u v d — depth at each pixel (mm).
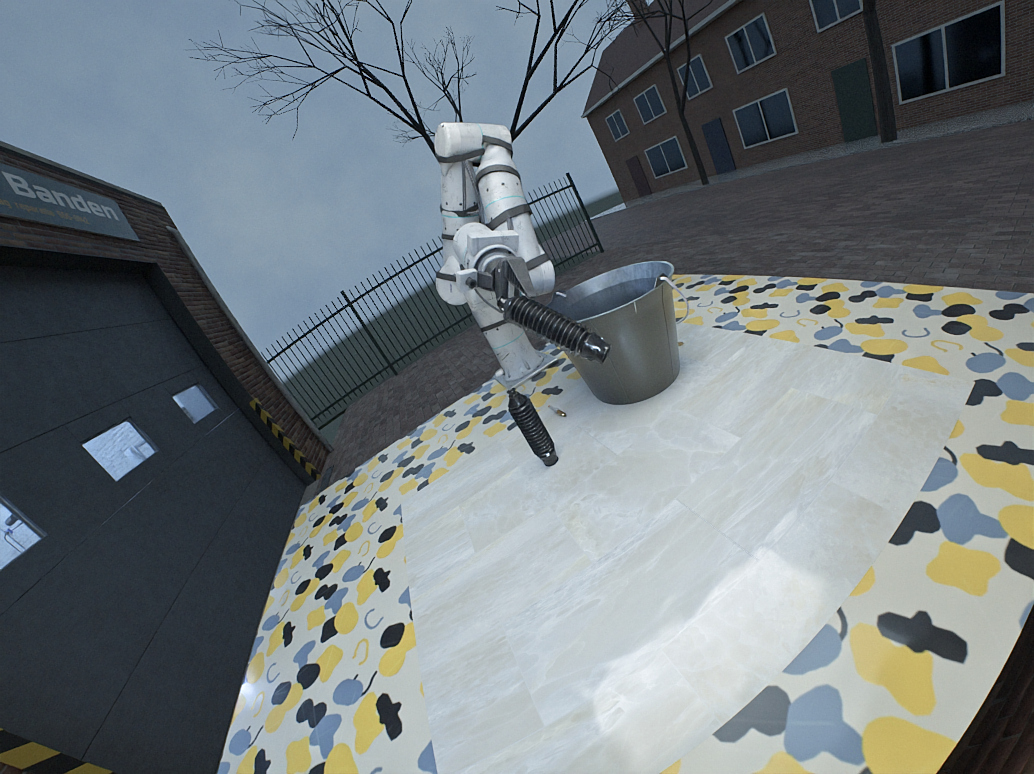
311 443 3959
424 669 419
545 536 547
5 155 1028
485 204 735
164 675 1063
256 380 3411
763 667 248
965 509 227
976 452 254
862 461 348
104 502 1261
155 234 2493
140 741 789
